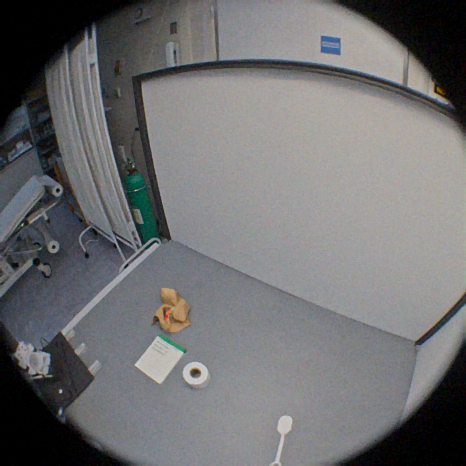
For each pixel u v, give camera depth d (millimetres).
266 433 389
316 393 462
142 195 1521
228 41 803
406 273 430
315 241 545
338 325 614
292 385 490
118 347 570
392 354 501
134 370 519
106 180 1164
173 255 863
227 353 574
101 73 1356
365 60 566
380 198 386
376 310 547
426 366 378
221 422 419
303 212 517
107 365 518
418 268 402
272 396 471
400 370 452
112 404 425
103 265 1773
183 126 553
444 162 256
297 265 627
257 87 391
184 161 629
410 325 494
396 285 465
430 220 333
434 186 294
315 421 398
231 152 527
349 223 462
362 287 535
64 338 537
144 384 490
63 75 756
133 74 1214
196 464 317
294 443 357
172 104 524
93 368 485
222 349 584
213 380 512
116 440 338
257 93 400
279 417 422
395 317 516
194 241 845
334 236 504
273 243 629
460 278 326
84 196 1403
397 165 327
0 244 1017
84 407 394
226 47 831
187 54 929
